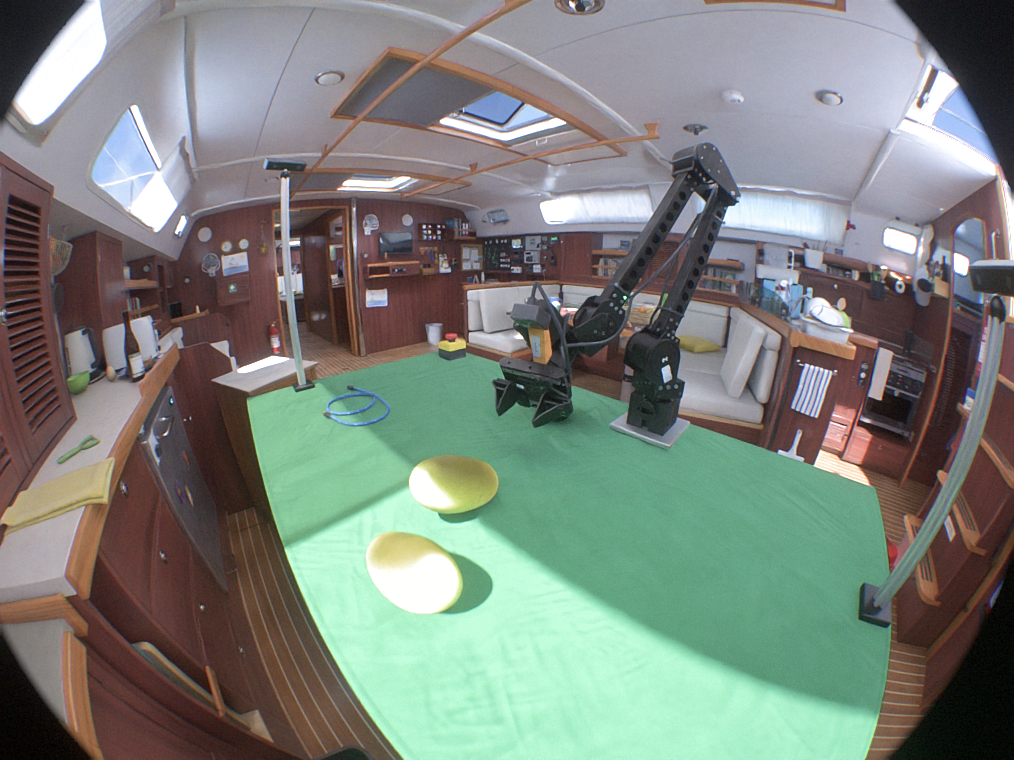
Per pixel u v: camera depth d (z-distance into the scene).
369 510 0.431
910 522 0.559
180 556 0.480
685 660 0.202
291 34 0.547
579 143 1.861
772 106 0.816
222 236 2.629
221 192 1.944
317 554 0.343
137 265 1.538
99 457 0.291
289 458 0.540
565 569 0.337
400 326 4.493
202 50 0.403
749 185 1.886
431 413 0.734
